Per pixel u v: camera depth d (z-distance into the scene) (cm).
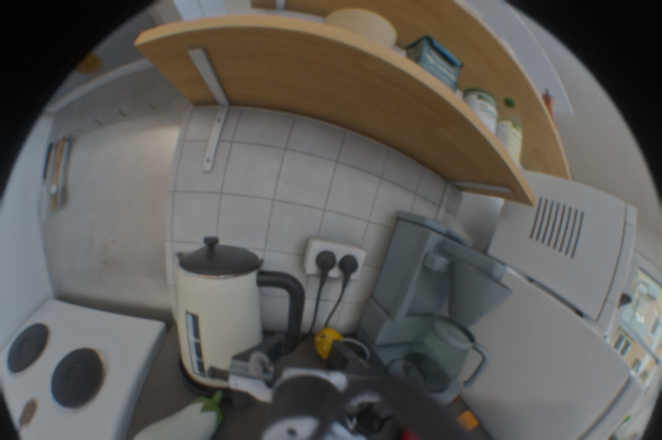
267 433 8.4
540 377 20.3
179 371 26.8
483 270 25.8
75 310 19.7
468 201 43.6
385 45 9.7
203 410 18.9
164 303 34.3
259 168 28.2
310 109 22.5
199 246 31.6
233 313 22.2
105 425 9.8
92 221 18.4
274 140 26.3
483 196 44.0
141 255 27.7
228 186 28.1
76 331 16.6
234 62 8.9
